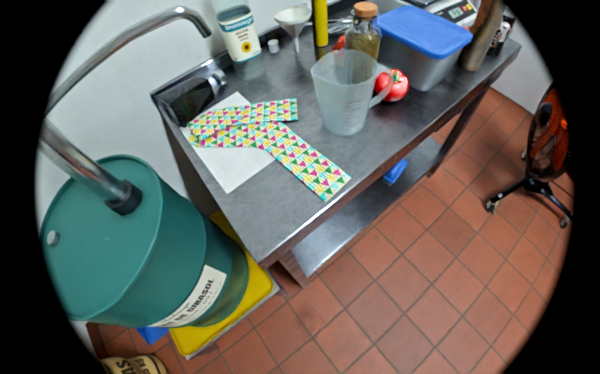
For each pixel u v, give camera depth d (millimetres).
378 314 1065
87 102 514
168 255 469
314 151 491
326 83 601
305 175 464
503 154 1415
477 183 1336
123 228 452
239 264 868
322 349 1016
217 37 628
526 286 1027
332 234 1020
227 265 754
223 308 796
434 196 1325
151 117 659
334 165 469
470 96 580
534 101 1484
